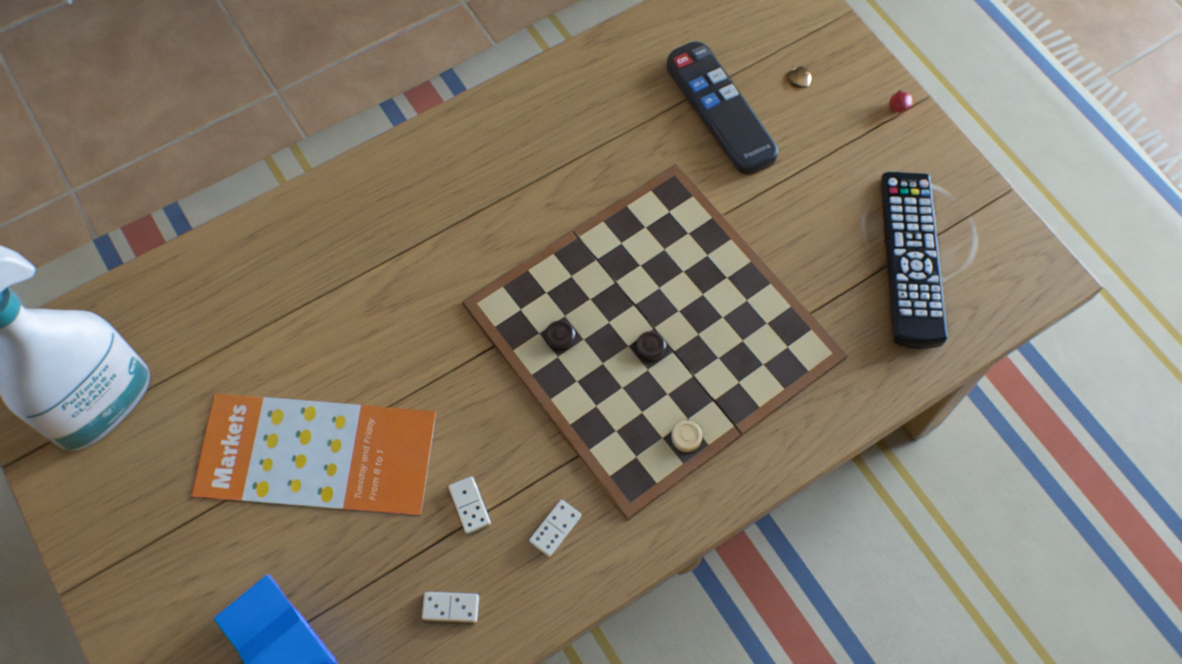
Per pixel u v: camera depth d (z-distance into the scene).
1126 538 1.476
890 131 1.204
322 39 1.774
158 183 1.661
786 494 1.038
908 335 1.079
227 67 1.748
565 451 1.049
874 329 1.108
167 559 0.999
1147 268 1.641
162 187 1.658
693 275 1.120
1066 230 1.663
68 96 1.719
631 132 1.195
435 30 1.787
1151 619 1.434
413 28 1.788
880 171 1.183
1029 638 1.420
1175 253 1.652
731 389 1.071
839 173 1.181
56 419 0.966
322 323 1.096
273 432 1.047
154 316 1.094
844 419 1.069
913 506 1.486
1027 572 1.454
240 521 1.014
